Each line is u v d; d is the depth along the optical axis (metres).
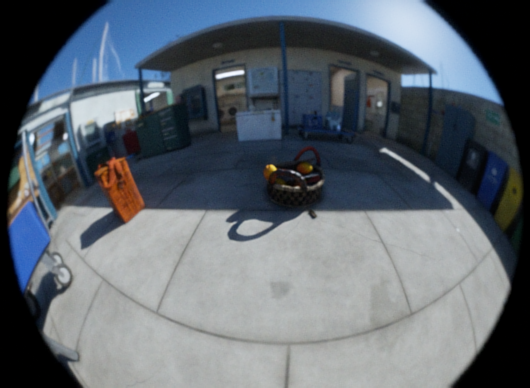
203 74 2.897
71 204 1.264
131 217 0.767
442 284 0.254
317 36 1.628
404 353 0.144
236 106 5.703
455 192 0.821
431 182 1.015
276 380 0.193
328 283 0.427
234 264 0.517
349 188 0.917
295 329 0.318
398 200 0.771
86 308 0.202
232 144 2.195
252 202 0.838
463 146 0.794
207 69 2.805
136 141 3.285
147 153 2.467
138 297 0.358
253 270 0.495
